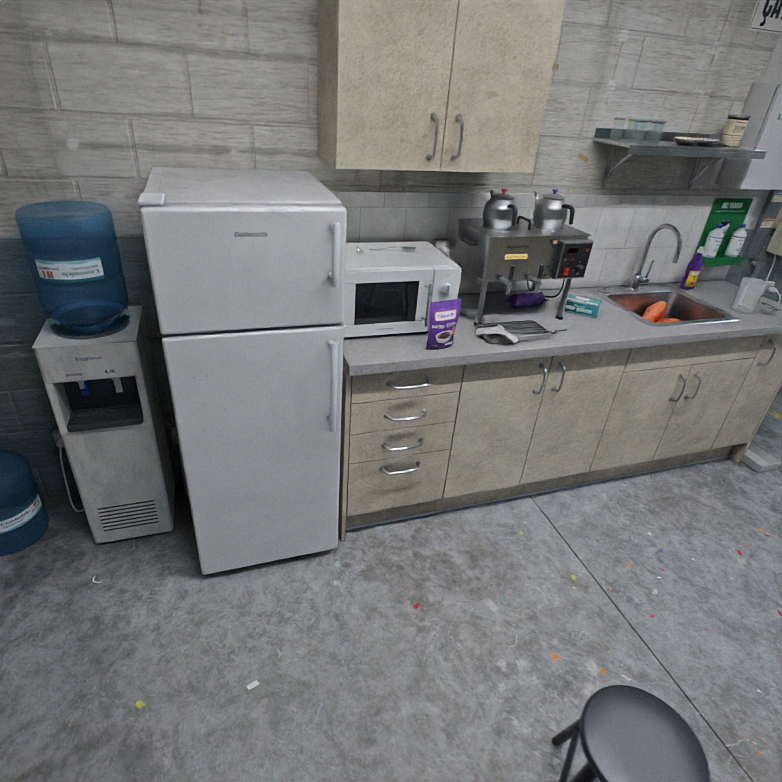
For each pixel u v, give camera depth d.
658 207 2.595
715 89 2.373
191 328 1.532
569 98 2.181
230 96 1.803
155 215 1.350
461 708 1.733
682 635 2.029
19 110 1.649
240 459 1.826
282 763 1.559
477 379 2.072
